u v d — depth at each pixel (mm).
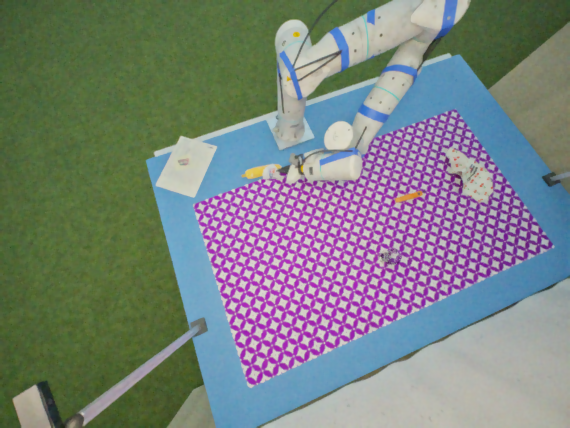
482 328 764
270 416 732
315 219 907
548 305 742
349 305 821
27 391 288
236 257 867
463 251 874
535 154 988
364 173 961
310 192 938
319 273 851
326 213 914
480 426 465
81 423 315
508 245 880
